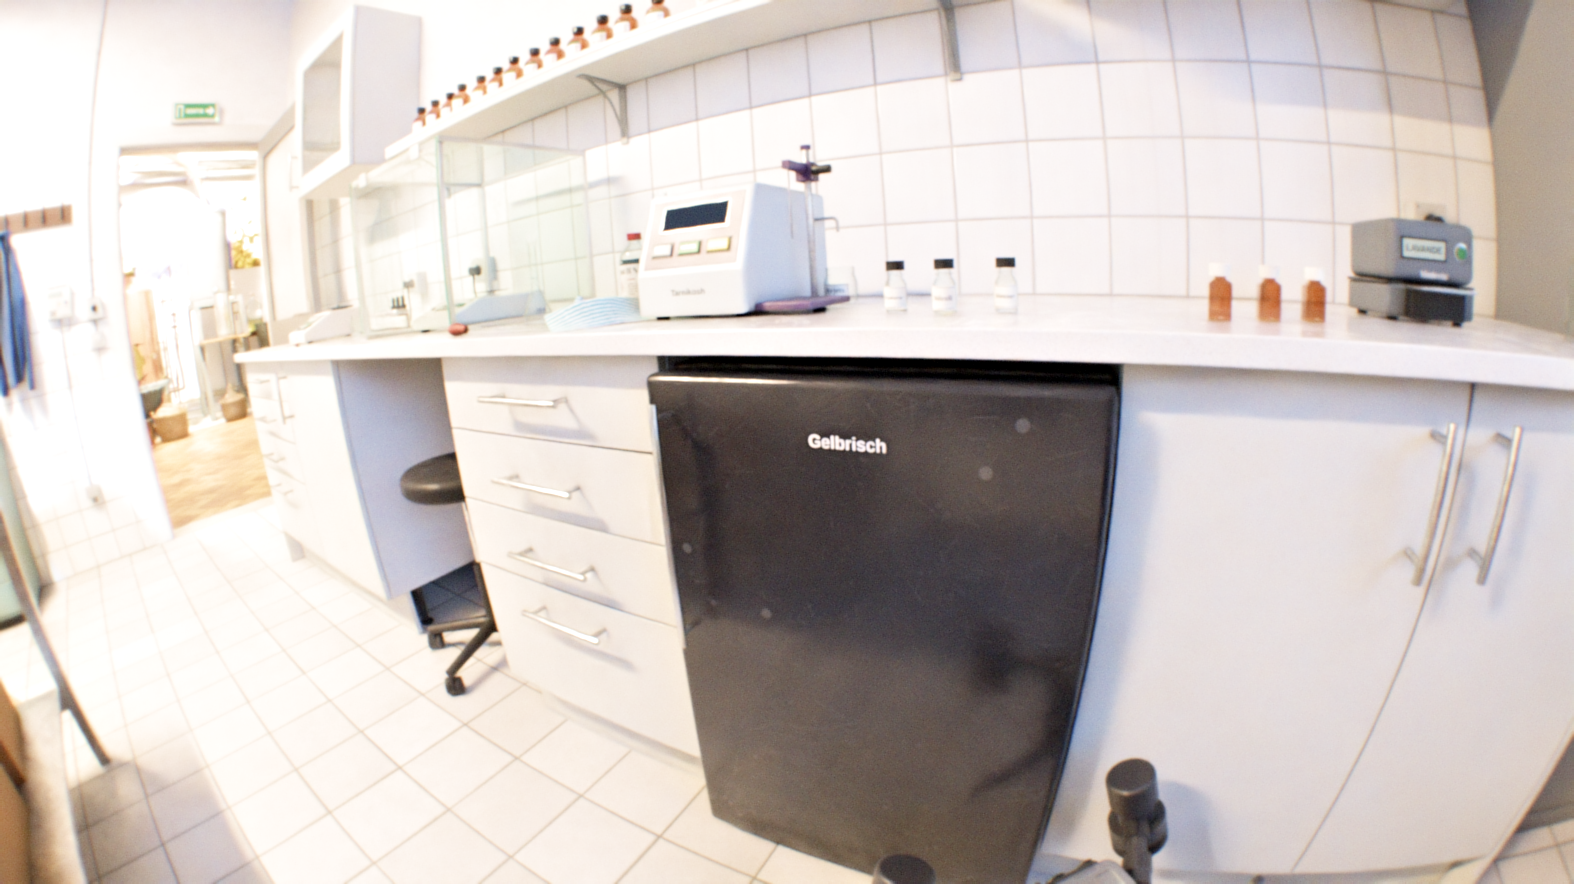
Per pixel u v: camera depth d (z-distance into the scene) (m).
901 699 0.684
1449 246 0.471
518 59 1.464
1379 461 0.411
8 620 1.074
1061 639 0.573
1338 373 0.423
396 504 1.528
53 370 1.556
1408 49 0.607
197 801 0.769
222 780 0.856
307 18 2.308
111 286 1.814
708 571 0.781
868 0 1.007
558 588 1.022
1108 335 0.496
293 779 0.928
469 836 0.882
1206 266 0.929
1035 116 1.016
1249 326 0.496
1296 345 0.412
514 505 1.029
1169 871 0.647
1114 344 0.495
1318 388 0.436
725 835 0.928
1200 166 0.892
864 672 0.700
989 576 0.599
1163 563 0.543
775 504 0.706
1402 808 0.403
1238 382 0.476
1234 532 0.501
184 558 1.958
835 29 1.152
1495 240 0.597
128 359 1.932
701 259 0.867
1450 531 0.372
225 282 5.670
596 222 1.569
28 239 1.352
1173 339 0.468
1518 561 0.320
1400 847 0.399
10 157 1.162
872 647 0.687
